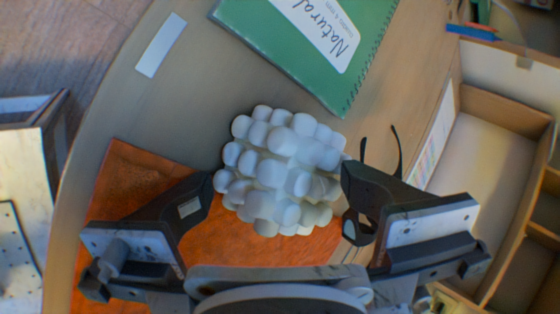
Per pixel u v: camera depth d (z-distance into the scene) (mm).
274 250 246
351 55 204
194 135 149
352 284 62
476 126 632
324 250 326
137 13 614
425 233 84
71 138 611
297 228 155
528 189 437
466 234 84
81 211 112
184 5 112
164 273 79
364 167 141
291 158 134
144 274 77
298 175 130
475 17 567
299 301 52
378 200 124
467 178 610
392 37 256
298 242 271
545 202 437
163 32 111
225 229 190
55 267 104
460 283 524
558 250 347
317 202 164
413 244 85
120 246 75
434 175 676
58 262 105
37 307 283
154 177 136
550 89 351
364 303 65
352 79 217
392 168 394
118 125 114
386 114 309
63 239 106
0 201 213
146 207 113
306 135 136
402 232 82
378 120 299
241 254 214
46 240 288
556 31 482
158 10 104
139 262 83
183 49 123
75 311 115
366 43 212
